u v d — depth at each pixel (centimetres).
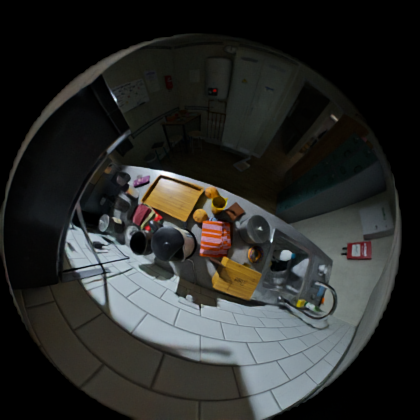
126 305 14.1
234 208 50.6
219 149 173.8
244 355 9.4
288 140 153.6
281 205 131.4
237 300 40.9
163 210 48.5
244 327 20.3
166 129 124.1
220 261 46.7
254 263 46.2
